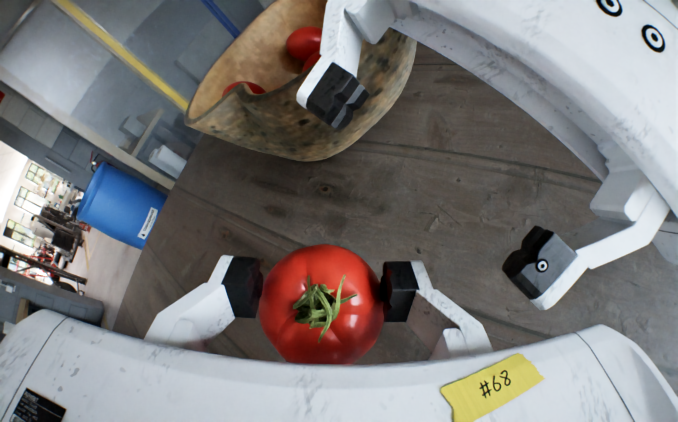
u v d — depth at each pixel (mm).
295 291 94
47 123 1480
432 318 78
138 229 1265
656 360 96
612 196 51
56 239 3862
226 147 506
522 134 234
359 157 325
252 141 295
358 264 101
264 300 99
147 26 1976
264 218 360
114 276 2332
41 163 1616
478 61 76
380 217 276
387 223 270
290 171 375
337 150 295
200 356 51
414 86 333
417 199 264
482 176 240
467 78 297
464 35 73
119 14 1701
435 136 285
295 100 197
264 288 103
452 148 268
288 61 404
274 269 106
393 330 221
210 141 561
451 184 253
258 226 359
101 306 2212
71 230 4224
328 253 102
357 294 92
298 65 414
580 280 159
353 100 86
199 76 2418
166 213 531
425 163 277
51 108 721
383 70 214
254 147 311
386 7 77
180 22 2238
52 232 4067
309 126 232
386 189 287
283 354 93
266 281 105
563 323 154
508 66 70
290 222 334
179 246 445
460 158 259
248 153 452
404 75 250
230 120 262
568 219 182
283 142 265
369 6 72
